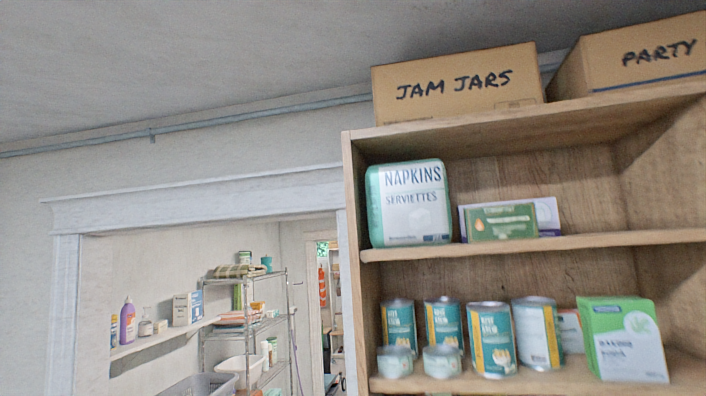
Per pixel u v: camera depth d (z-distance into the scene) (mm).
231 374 2396
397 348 688
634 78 605
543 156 858
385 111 699
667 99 573
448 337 697
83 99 1003
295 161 1040
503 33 818
